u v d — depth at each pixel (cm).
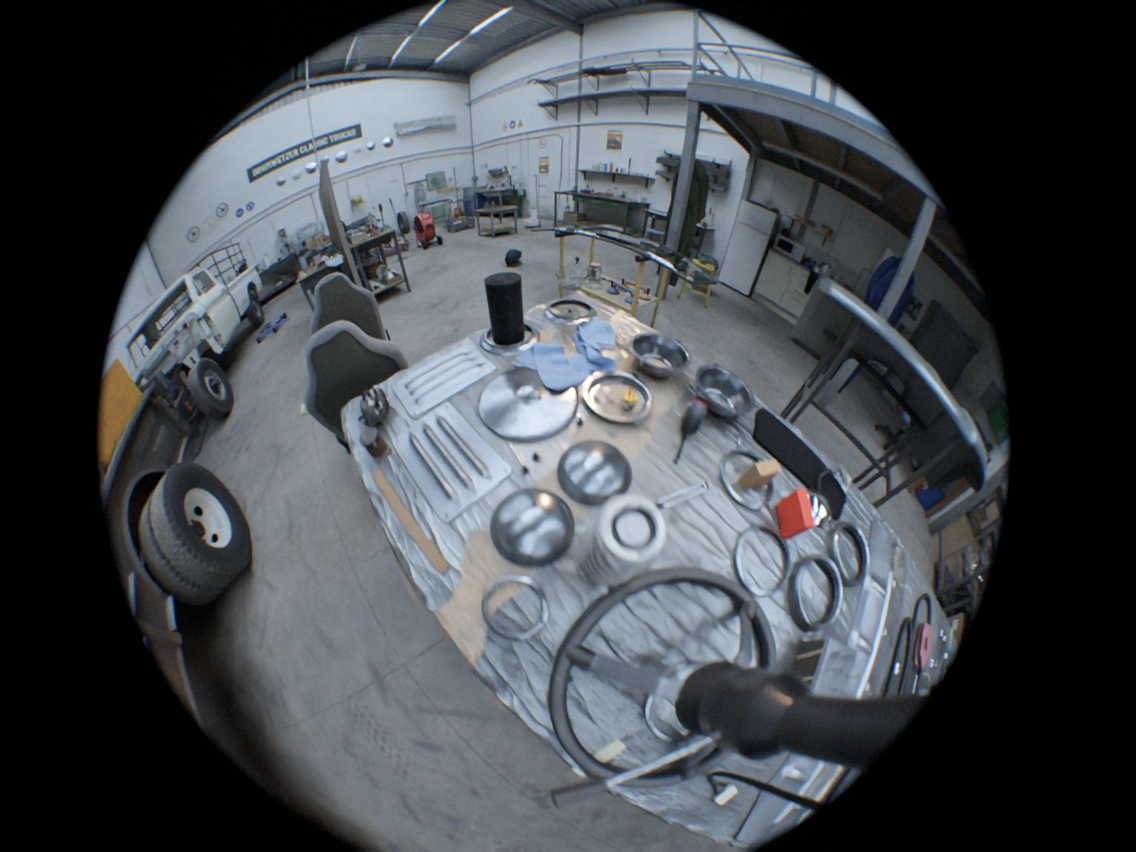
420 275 330.7
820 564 38.4
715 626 35.0
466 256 373.0
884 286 85.7
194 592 44.0
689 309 266.5
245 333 317.2
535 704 28.9
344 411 62.8
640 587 38.0
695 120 106.5
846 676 17.1
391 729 62.0
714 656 31.8
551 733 25.8
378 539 118.1
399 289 303.4
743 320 267.0
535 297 265.1
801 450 55.6
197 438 150.8
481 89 332.3
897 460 80.7
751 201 226.6
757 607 33.7
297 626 81.9
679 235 212.9
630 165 341.1
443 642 92.3
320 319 117.2
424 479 51.2
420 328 233.1
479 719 72.2
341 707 62.3
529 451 56.1
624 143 309.8
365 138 321.5
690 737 22.5
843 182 110.0
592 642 35.1
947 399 33.0
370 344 85.9
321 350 70.4
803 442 57.2
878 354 82.0
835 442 158.8
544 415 59.7
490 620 37.0
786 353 232.8
